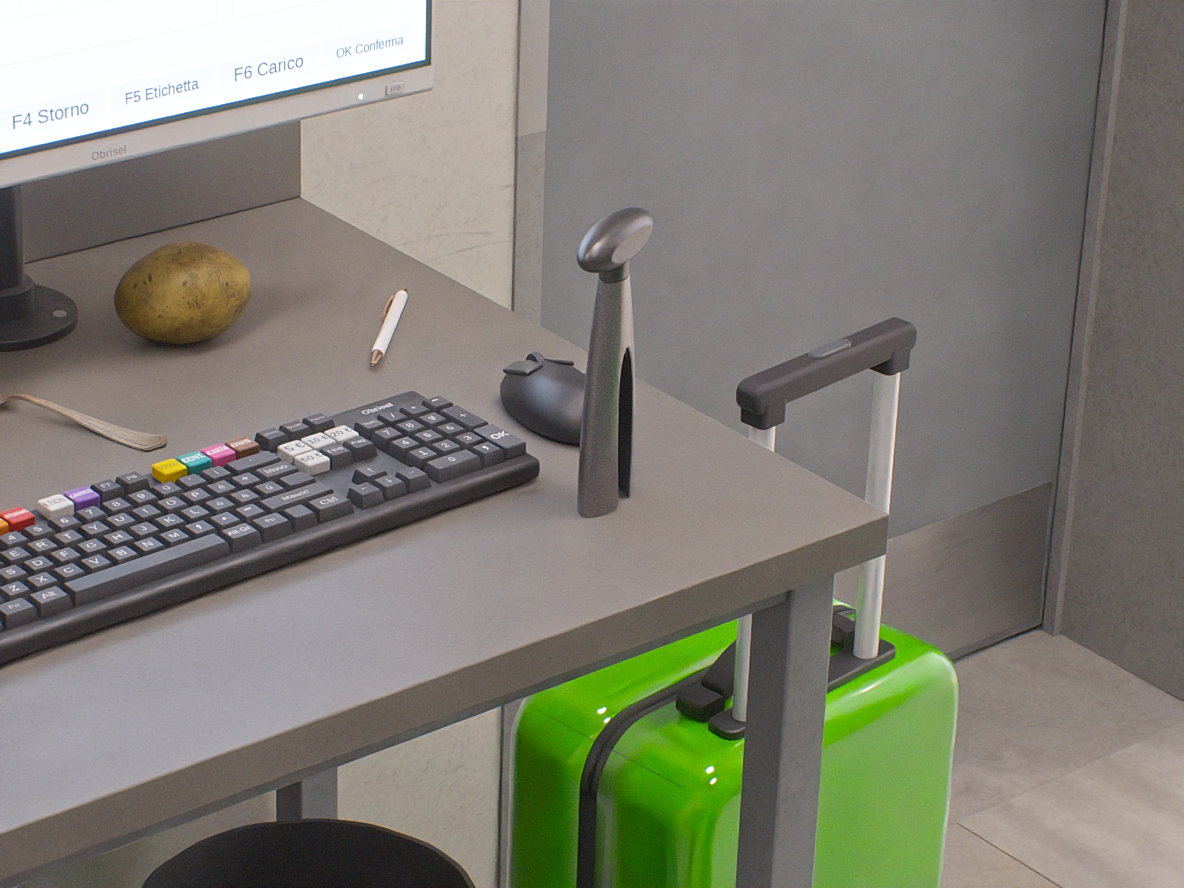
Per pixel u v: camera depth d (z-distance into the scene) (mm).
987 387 3628
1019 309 3615
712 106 3197
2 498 2067
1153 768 3571
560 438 2161
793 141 3288
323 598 1959
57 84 2090
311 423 2124
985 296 3570
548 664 1934
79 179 2424
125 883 2729
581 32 3053
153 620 1927
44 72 2081
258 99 2198
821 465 3495
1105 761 3582
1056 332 3672
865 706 2603
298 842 2481
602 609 1958
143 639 1906
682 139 3187
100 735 1804
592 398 2037
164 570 1940
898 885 2718
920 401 3562
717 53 3176
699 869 2501
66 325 2302
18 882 1790
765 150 3267
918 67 3368
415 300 2383
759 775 2195
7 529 1979
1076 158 3585
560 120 3075
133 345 2292
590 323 3196
